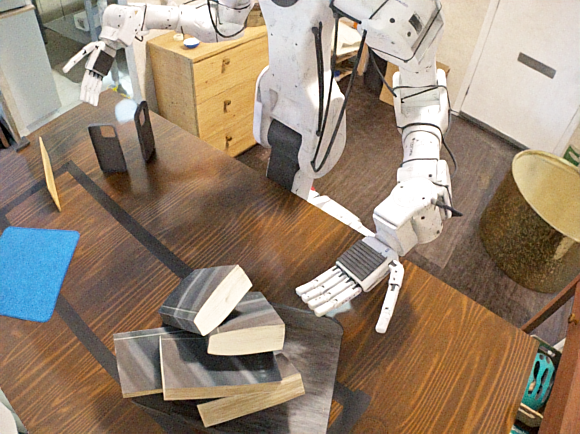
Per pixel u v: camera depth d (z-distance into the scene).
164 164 1.042
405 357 0.719
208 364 0.521
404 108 0.816
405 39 0.576
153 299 0.760
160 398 0.555
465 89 2.770
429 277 0.855
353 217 1.570
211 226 0.906
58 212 0.891
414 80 0.772
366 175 2.323
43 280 0.751
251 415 0.616
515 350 0.733
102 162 0.987
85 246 0.830
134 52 1.677
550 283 1.736
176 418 0.546
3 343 0.635
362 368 0.699
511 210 1.755
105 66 0.909
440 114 0.774
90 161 1.031
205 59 1.626
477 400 0.657
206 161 1.062
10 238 0.814
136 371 0.522
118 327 0.707
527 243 1.691
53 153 1.047
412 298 0.814
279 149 1.008
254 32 1.796
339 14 0.617
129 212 0.913
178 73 1.692
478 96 2.739
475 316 0.790
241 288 0.556
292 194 1.000
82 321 0.703
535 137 2.590
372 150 2.501
